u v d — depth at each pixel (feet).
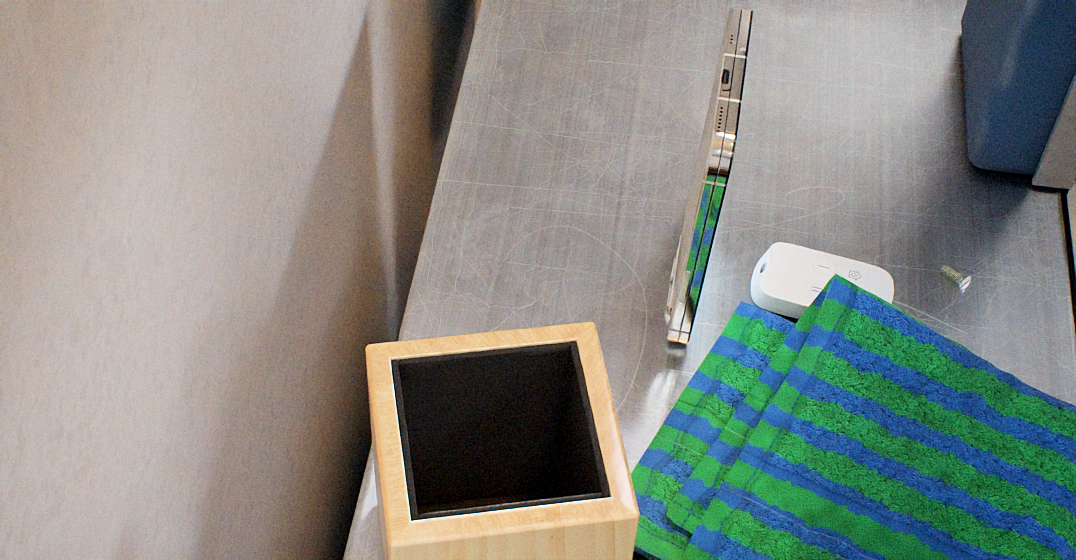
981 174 2.437
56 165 1.500
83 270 1.612
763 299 2.223
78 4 1.503
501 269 2.268
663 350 2.187
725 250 2.311
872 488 1.991
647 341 2.195
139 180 1.753
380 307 3.588
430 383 1.776
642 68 2.558
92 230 1.623
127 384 1.806
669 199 2.372
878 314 2.129
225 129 2.081
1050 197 2.411
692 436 2.063
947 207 2.388
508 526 1.611
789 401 2.075
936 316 2.248
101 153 1.620
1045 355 2.212
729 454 2.032
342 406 3.257
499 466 1.931
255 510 2.563
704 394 2.108
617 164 2.415
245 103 2.166
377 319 3.567
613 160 2.420
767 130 2.478
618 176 2.399
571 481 1.866
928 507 1.977
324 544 3.257
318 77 2.611
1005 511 1.976
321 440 3.069
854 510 1.968
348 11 2.787
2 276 1.406
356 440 3.494
